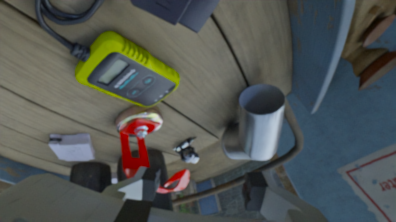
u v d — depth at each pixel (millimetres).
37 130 309
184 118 252
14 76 221
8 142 374
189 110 236
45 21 168
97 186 340
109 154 360
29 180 87
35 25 173
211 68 180
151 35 164
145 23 157
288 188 908
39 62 201
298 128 175
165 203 224
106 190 78
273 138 127
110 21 160
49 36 178
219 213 2953
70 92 228
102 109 246
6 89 244
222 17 139
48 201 67
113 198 64
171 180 139
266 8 119
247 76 182
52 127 294
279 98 141
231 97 212
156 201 229
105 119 263
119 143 318
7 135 347
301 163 467
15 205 64
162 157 317
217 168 3349
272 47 145
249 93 195
